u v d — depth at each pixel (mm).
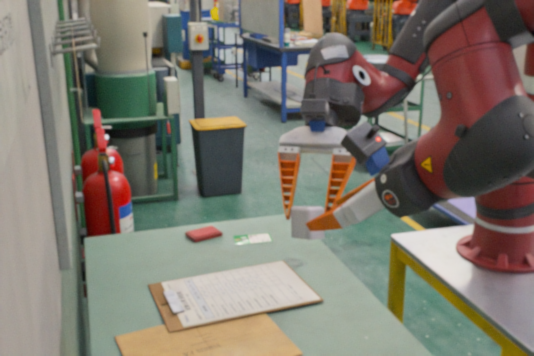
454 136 654
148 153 4652
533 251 1420
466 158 642
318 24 17643
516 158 618
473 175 648
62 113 1082
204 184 4693
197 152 4670
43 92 748
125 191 1917
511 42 658
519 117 619
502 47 649
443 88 667
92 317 1285
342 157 1037
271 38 7651
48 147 768
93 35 945
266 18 7251
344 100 1068
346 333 1215
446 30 665
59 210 794
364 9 15693
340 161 1048
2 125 368
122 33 4294
